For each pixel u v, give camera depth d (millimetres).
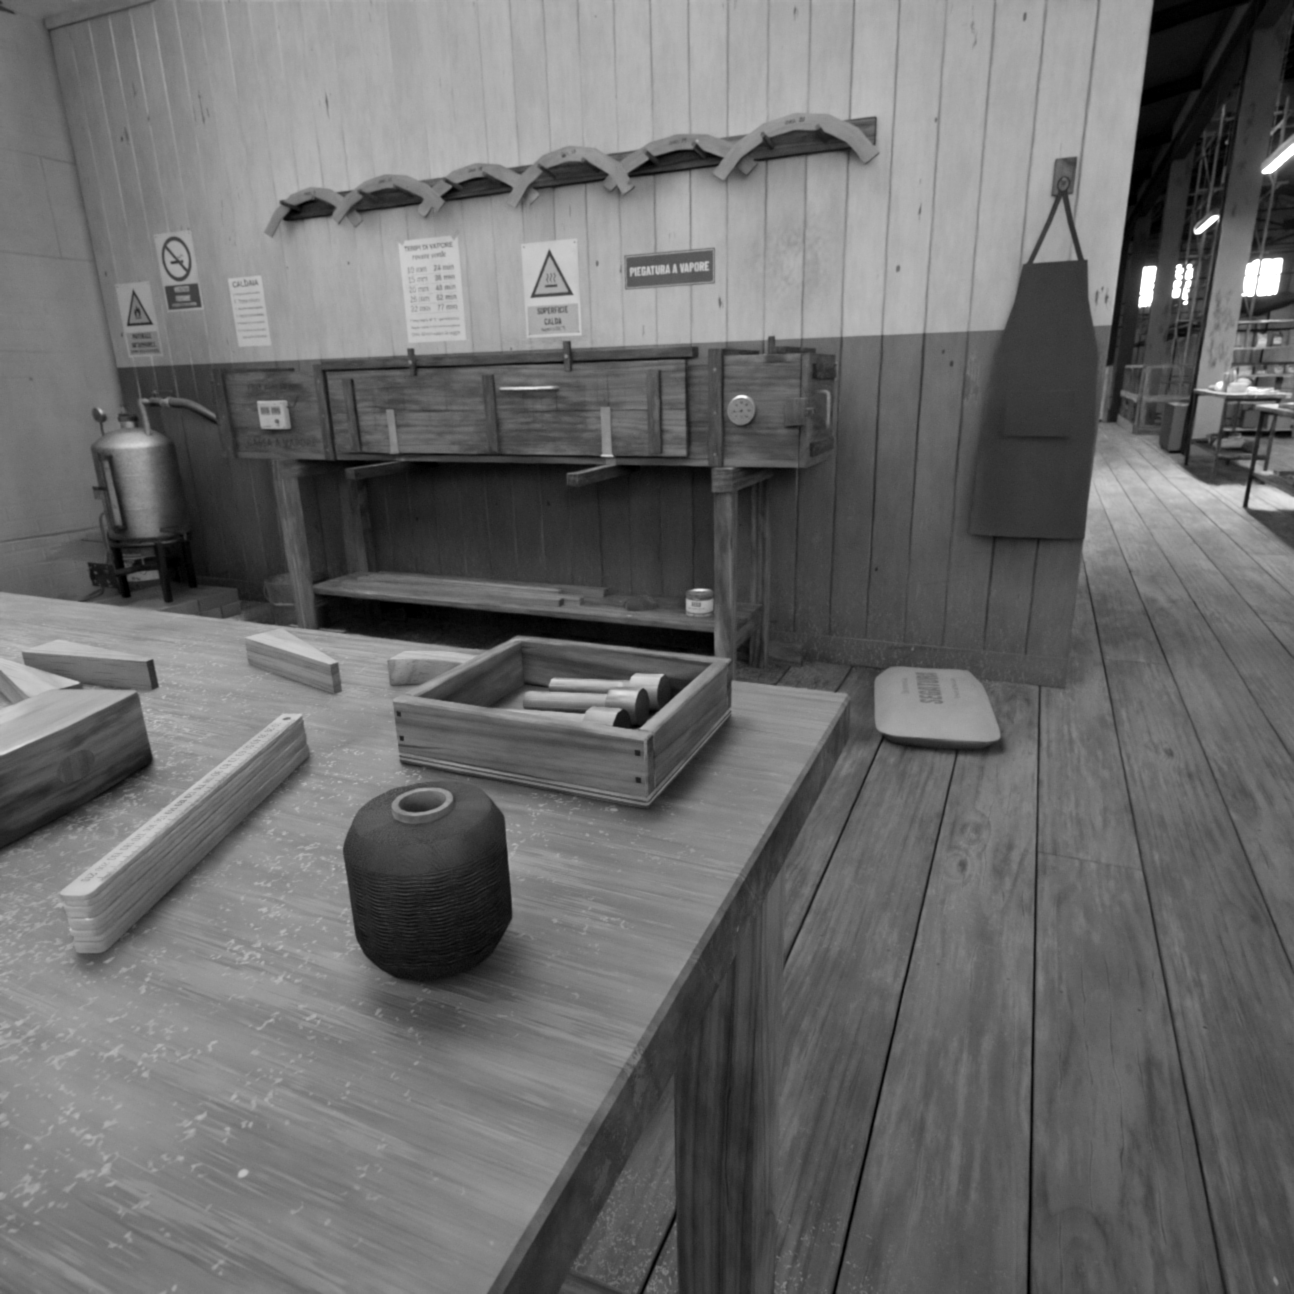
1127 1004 1524
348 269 3729
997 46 2578
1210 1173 1203
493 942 400
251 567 4491
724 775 596
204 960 418
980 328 2810
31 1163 310
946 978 1602
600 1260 1108
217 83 3729
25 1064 356
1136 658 3310
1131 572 4672
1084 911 1787
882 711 2668
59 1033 373
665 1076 387
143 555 4374
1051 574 2935
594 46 3049
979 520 2922
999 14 2554
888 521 3105
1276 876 1890
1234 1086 1346
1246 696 2906
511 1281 270
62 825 552
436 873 371
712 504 3359
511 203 3248
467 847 379
